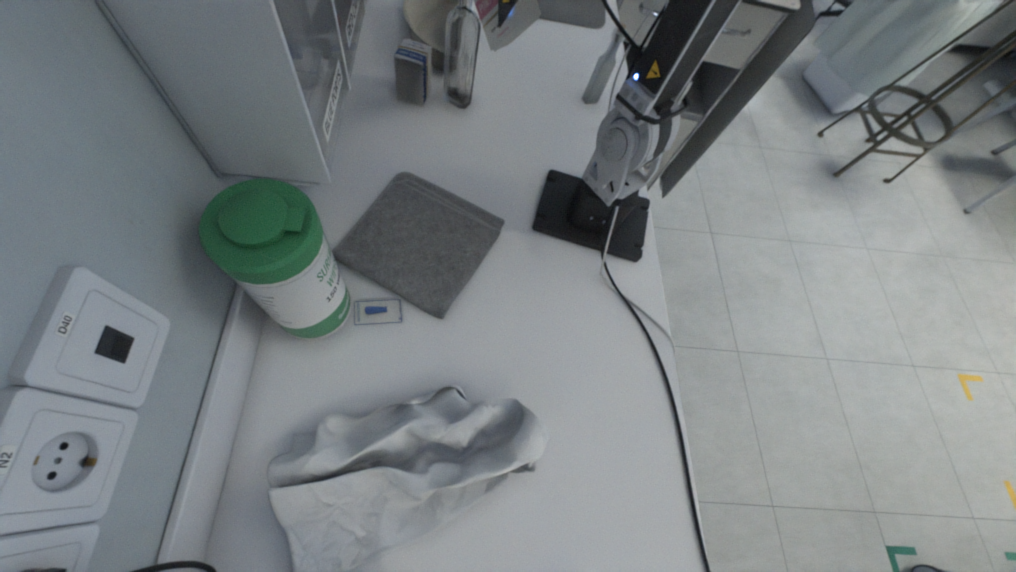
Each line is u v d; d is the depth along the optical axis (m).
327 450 0.355
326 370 0.430
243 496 0.379
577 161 0.572
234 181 0.380
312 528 0.363
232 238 0.283
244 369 0.404
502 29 0.436
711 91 1.062
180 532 0.317
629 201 0.466
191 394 0.337
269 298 0.331
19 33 0.184
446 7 0.670
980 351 1.605
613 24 0.699
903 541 1.304
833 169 1.921
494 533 0.385
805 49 2.262
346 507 0.370
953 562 1.293
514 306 0.478
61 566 0.215
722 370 1.477
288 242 0.294
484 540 0.382
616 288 0.492
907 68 1.760
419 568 0.369
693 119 1.088
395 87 0.596
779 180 1.863
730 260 1.667
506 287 0.486
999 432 1.479
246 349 0.406
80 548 0.227
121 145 0.246
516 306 0.478
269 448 0.396
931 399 1.506
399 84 0.563
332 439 0.375
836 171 1.917
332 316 0.408
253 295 0.334
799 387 1.478
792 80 2.148
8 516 0.186
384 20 0.651
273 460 0.362
